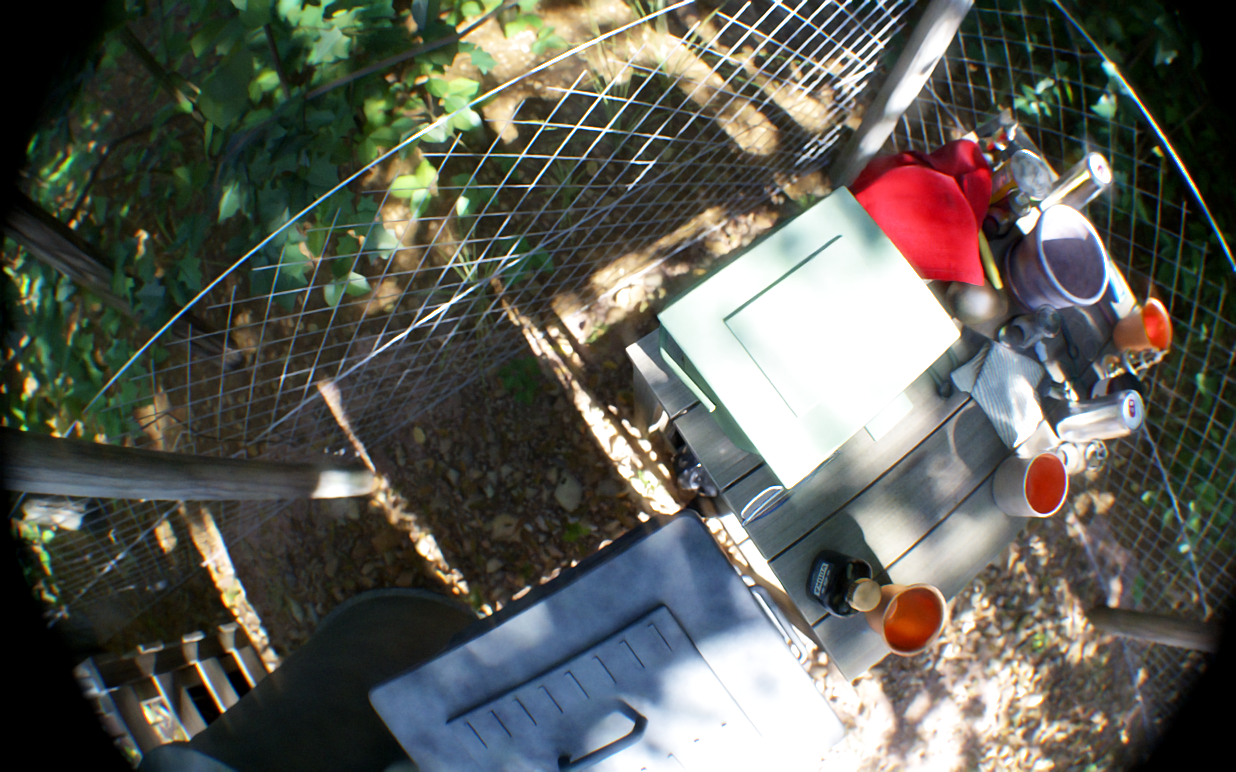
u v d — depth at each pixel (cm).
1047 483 61.1
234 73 52.4
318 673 84.8
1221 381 132.6
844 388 47.3
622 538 99.1
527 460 145.2
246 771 47.3
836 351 47.6
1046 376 68.0
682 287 155.5
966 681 130.4
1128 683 125.7
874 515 64.3
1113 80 104.0
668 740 61.6
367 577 136.0
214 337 132.5
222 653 115.6
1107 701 125.7
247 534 138.3
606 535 140.8
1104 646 130.3
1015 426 64.0
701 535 68.8
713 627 66.2
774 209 158.0
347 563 136.5
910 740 126.8
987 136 75.5
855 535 63.8
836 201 51.0
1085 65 142.3
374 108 141.0
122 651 124.4
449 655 64.9
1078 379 66.9
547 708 62.5
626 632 64.9
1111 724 123.1
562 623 66.2
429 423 147.3
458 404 147.2
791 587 62.5
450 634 119.9
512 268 152.2
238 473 83.6
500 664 64.9
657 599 67.0
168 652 94.6
